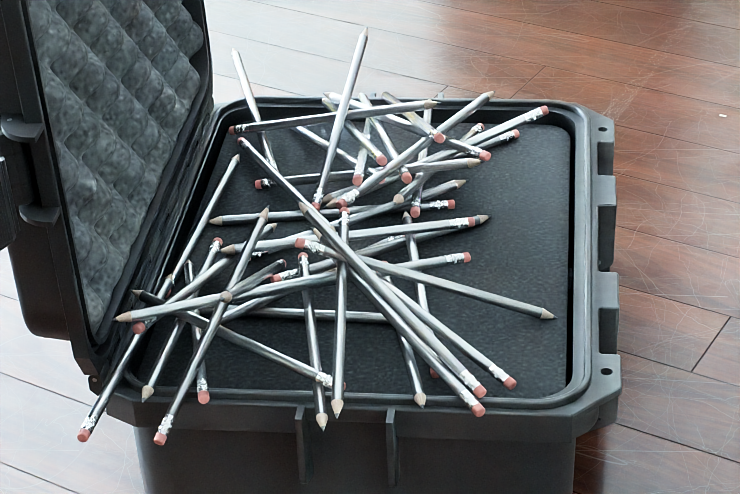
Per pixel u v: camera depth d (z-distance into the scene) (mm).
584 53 1740
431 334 1057
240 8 1869
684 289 1371
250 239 1109
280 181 1266
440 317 1141
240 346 1078
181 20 1310
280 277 1152
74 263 1021
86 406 1272
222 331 1086
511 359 1098
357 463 1085
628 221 1462
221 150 1348
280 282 1110
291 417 1054
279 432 1061
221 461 1097
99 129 1071
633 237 1440
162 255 1192
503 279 1177
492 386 1074
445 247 1214
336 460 1086
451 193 1278
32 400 1281
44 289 1036
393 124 1296
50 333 1058
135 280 1152
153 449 1100
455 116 1263
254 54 1770
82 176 1053
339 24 1823
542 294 1159
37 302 1043
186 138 1297
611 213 1238
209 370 1101
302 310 1141
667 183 1514
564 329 1123
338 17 1838
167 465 1104
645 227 1453
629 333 1323
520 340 1115
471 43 1771
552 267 1187
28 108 953
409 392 1072
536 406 1035
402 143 1346
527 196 1270
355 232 1181
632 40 1761
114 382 1055
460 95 1673
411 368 1058
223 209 1271
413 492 1094
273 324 1142
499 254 1204
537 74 1705
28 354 1332
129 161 1142
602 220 1242
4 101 967
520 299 1155
